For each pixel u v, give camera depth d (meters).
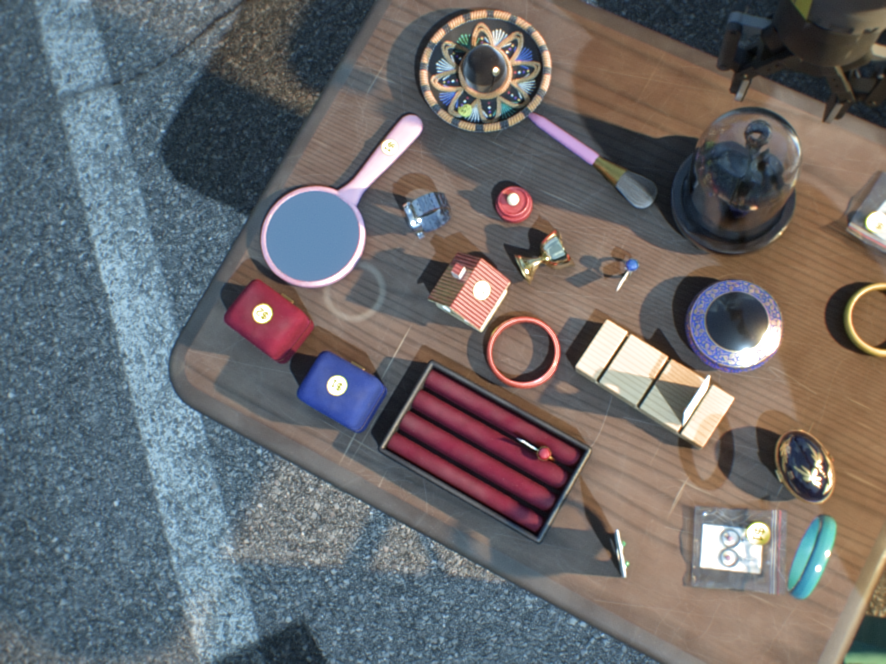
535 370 1.137
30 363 1.987
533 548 1.098
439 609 1.818
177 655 1.845
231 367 1.172
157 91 2.081
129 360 1.969
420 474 1.096
